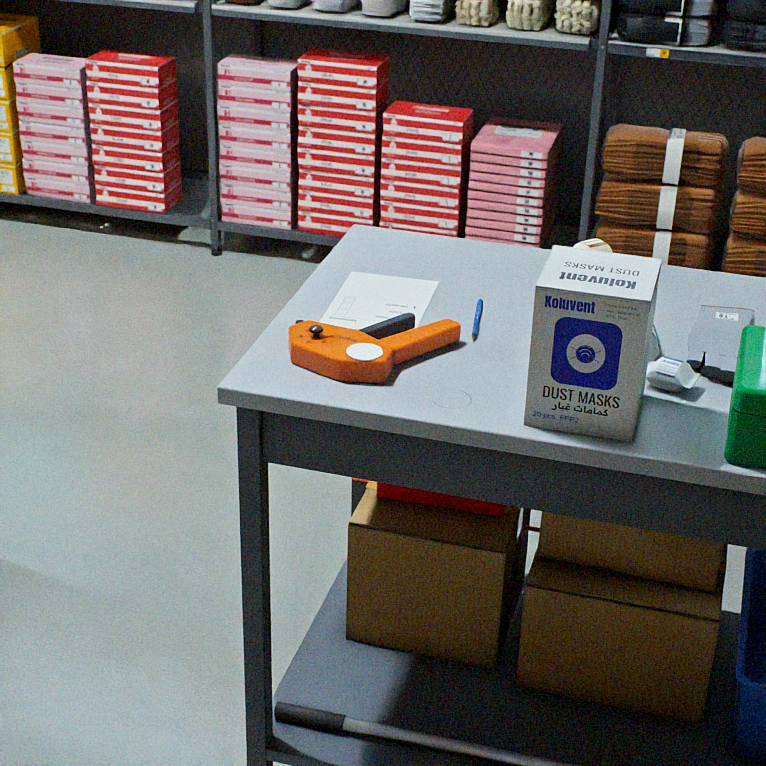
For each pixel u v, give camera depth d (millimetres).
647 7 3695
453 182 4087
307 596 2822
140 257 4392
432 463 1850
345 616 2488
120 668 2606
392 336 1937
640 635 2207
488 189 4063
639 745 2209
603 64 3785
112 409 3501
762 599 2455
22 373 3664
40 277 4231
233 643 2681
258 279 4260
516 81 4358
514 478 1824
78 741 2428
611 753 2191
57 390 3584
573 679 2287
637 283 1699
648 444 1747
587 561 2252
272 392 1846
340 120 4103
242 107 4168
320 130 4134
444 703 2286
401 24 3899
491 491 1844
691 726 2252
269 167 4236
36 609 2760
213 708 2513
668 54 3720
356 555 2335
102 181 4428
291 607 2788
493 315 2083
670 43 3728
